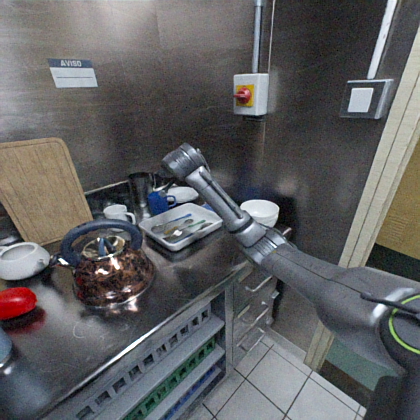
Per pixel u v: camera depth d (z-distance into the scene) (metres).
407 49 0.524
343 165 0.713
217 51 0.842
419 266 1.618
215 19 0.798
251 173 0.967
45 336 0.528
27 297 0.567
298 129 0.760
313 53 0.646
